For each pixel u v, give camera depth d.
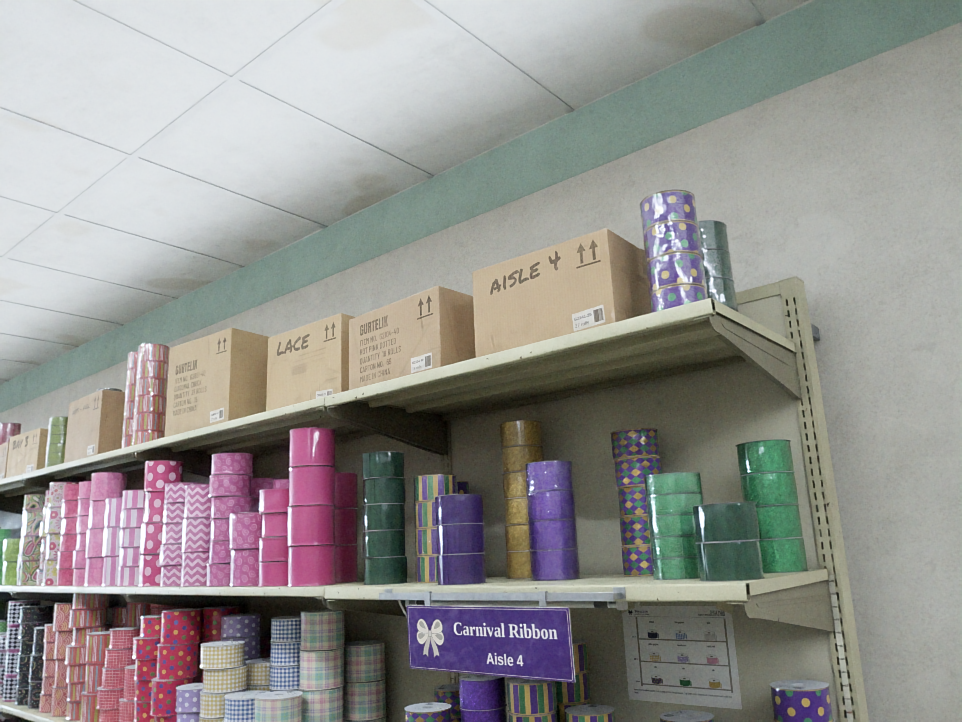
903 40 1.744
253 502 2.397
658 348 1.642
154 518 2.509
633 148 2.192
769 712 1.573
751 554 1.284
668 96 2.142
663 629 1.756
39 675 2.994
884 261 1.698
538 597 1.411
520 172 2.464
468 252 2.560
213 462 2.306
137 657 2.417
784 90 1.918
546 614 1.392
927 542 1.554
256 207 2.917
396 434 2.132
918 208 1.668
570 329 1.571
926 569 1.547
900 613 1.564
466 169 2.631
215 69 2.075
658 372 1.865
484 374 1.792
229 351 2.445
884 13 1.782
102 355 4.363
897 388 1.639
